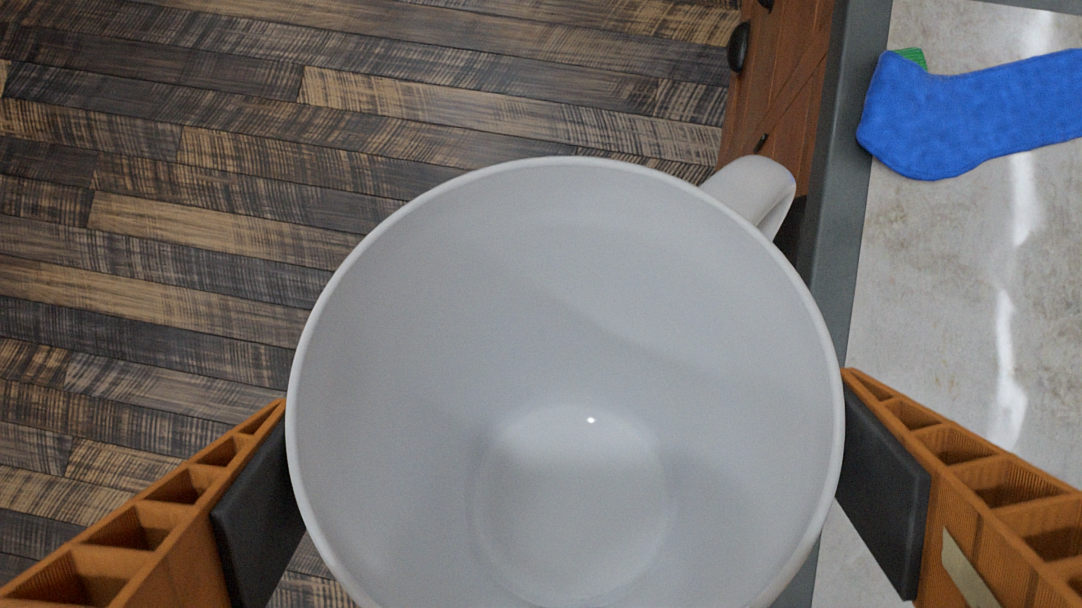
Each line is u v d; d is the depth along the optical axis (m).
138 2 1.531
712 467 0.162
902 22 0.485
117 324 1.448
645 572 0.180
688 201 0.128
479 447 0.195
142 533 0.091
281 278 1.439
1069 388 0.451
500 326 0.168
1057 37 0.478
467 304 0.156
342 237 1.441
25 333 1.458
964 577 0.081
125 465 1.413
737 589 0.112
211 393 1.420
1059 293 0.458
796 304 0.118
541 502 0.193
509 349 0.177
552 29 1.467
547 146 1.438
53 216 1.485
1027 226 0.464
